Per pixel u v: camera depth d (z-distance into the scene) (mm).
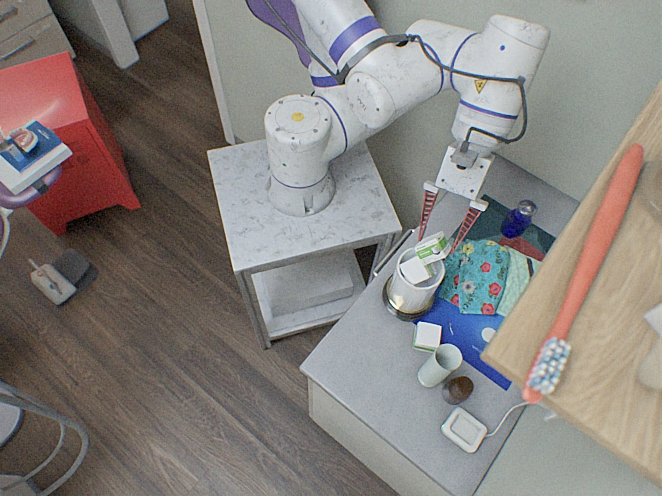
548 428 775
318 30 767
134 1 2525
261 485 1654
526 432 862
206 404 1778
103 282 2000
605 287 475
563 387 427
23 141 1303
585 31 910
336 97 1098
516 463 801
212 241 2105
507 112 734
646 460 399
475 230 1159
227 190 1310
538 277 479
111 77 2569
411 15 1147
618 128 1006
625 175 518
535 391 416
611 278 480
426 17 1124
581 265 470
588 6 875
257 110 1977
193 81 2567
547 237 1155
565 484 590
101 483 1643
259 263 1207
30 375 1811
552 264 486
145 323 1920
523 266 1041
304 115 1068
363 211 1288
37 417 1739
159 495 1630
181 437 1721
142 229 2126
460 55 749
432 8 1096
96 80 2556
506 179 1235
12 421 1697
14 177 1301
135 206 2159
